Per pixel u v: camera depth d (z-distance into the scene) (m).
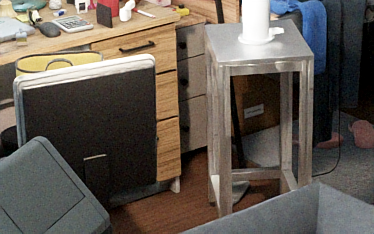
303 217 2.548
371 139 4.502
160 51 3.937
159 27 3.896
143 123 3.118
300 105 3.589
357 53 4.207
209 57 3.854
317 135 4.268
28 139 3.004
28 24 3.879
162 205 4.166
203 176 4.383
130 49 3.818
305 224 2.541
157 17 3.872
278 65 3.495
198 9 4.382
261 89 4.708
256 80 4.907
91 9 4.009
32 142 2.646
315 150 4.538
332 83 4.194
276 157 4.495
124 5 4.033
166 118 4.089
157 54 3.935
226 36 3.704
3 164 2.536
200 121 4.463
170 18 3.881
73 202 2.626
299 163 3.687
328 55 4.159
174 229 3.983
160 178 4.158
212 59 3.863
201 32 4.296
